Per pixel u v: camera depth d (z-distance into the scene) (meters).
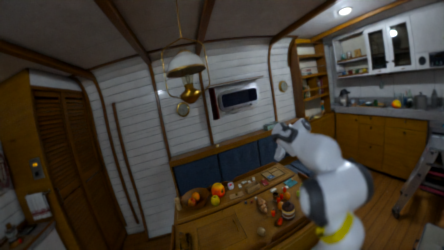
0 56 0.371
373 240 0.958
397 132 1.381
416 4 0.847
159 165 1.866
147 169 1.818
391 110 1.423
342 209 0.283
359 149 2.008
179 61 0.633
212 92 1.895
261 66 2.196
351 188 0.286
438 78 0.955
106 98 1.585
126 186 1.739
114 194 1.678
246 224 0.884
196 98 0.727
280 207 0.909
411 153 1.205
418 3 0.818
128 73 1.582
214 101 1.913
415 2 0.818
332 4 1.021
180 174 1.659
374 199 1.370
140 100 1.736
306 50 2.451
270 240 0.727
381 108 1.562
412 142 1.187
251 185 1.253
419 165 0.886
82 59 1.011
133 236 1.738
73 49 0.814
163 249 1.526
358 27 1.740
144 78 1.696
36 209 0.666
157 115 1.817
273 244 0.707
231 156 1.831
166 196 1.888
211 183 1.779
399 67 1.309
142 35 1.082
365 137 1.880
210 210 1.085
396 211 1.005
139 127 1.755
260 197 1.110
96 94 1.521
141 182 1.797
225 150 1.796
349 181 0.295
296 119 2.330
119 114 1.663
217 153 1.829
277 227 0.799
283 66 2.323
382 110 1.550
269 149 1.997
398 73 1.493
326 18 1.427
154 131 1.818
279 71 2.311
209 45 1.740
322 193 0.302
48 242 0.636
